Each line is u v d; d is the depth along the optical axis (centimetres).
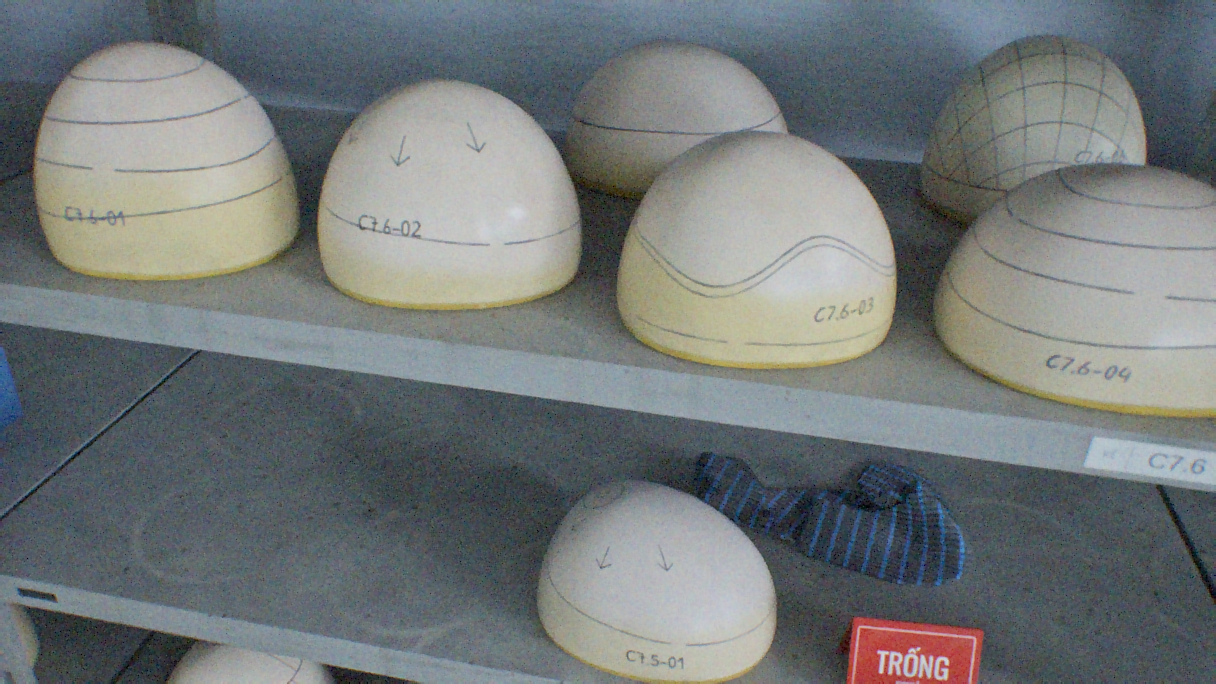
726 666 68.5
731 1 96.9
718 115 76.1
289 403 100.1
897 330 60.1
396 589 76.8
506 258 59.5
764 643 70.4
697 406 55.6
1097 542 84.4
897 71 96.8
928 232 74.8
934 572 79.8
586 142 79.4
